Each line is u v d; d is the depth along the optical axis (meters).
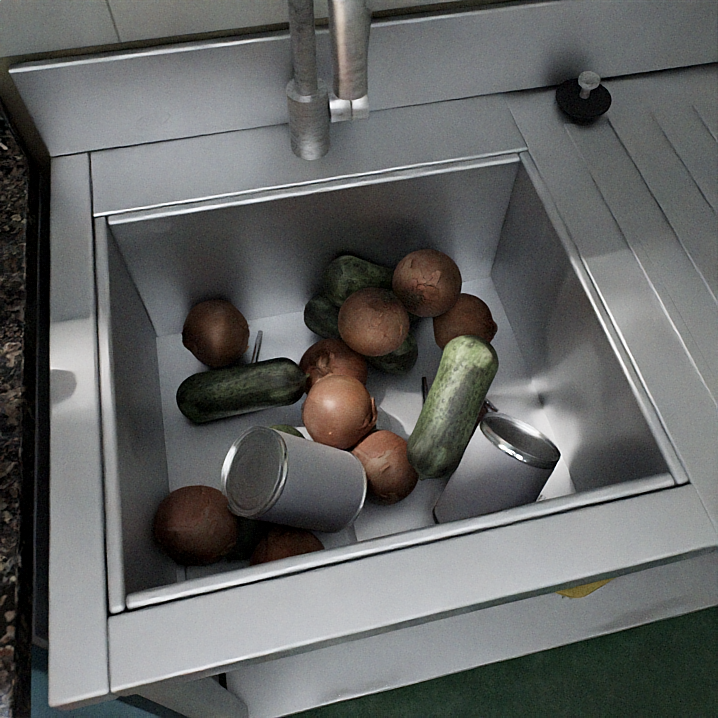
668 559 0.519
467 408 0.660
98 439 0.551
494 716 1.247
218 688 0.838
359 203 0.720
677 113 0.766
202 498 0.610
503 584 0.499
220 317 0.757
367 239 0.770
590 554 0.511
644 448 0.581
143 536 0.580
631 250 0.663
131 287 0.734
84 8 0.604
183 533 0.596
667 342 0.612
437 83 0.740
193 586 0.494
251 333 0.836
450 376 0.665
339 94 0.428
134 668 0.466
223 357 0.768
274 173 0.703
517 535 0.517
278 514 0.606
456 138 0.733
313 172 0.704
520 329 0.816
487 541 0.515
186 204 0.680
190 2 0.621
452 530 0.518
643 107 0.770
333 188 0.695
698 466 0.552
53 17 0.605
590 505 0.534
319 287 0.822
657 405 0.580
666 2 0.721
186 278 0.756
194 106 0.696
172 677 0.466
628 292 0.639
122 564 0.503
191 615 0.484
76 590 0.491
